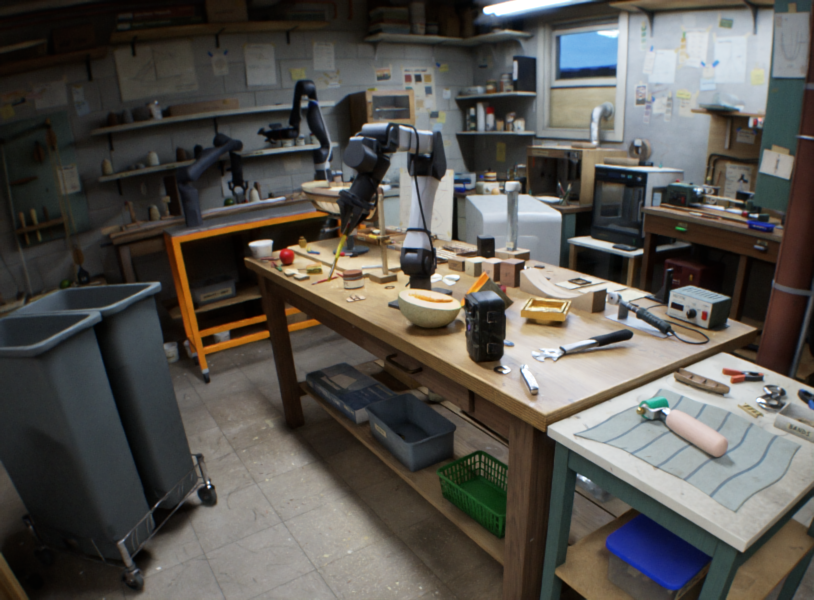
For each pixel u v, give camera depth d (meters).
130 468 1.618
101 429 1.469
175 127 3.057
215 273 3.671
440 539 1.883
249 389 2.950
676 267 2.760
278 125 3.107
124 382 1.573
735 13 2.301
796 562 1.081
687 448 0.883
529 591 1.320
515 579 1.301
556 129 3.636
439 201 2.206
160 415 1.729
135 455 1.738
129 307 1.509
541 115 3.676
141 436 1.686
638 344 1.224
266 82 3.238
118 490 1.568
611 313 1.412
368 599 1.657
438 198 2.206
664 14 2.620
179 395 2.929
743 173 2.668
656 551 0.992
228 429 2.577
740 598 1.010
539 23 3.326
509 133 3.765
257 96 3.258
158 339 1.670
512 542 1.255
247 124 3.314
